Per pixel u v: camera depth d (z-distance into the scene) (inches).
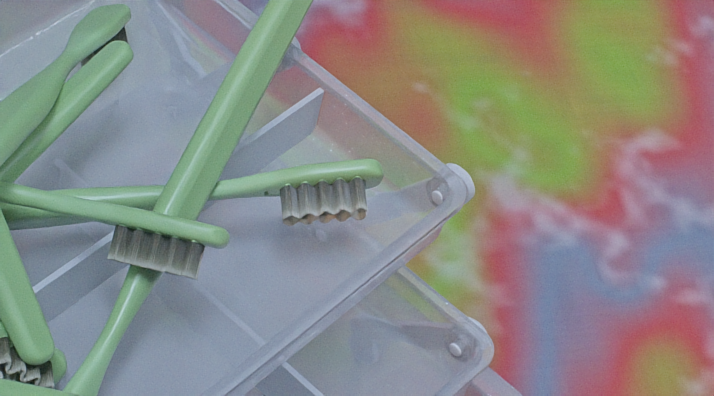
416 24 29.37
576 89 28.90
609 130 28.40
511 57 29.17
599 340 25.60
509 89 28.68
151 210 17.02
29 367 15.67
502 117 28.25
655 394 25.11
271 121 17.99
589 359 25.35
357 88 28.21
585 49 29.55
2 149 15.11
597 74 29.20
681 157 28.23
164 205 16.20
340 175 16.83
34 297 15.65
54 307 16.69
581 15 30.09
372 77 28.42
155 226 15.61
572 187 27.48
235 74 16.82
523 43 29.43
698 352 25.71
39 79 16.69
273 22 17.10
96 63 17.15
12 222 16.64
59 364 16.00
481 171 27.42
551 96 28.71
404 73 28.58
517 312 25.72
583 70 29.22
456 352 19.30
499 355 25.17
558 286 26.14
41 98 16.21
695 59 29.78
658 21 30.27
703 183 27.93
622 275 26.46
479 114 28.22
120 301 15.90
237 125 16.82
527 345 25.35
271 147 18.25
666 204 27.52
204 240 15.60
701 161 28.24
